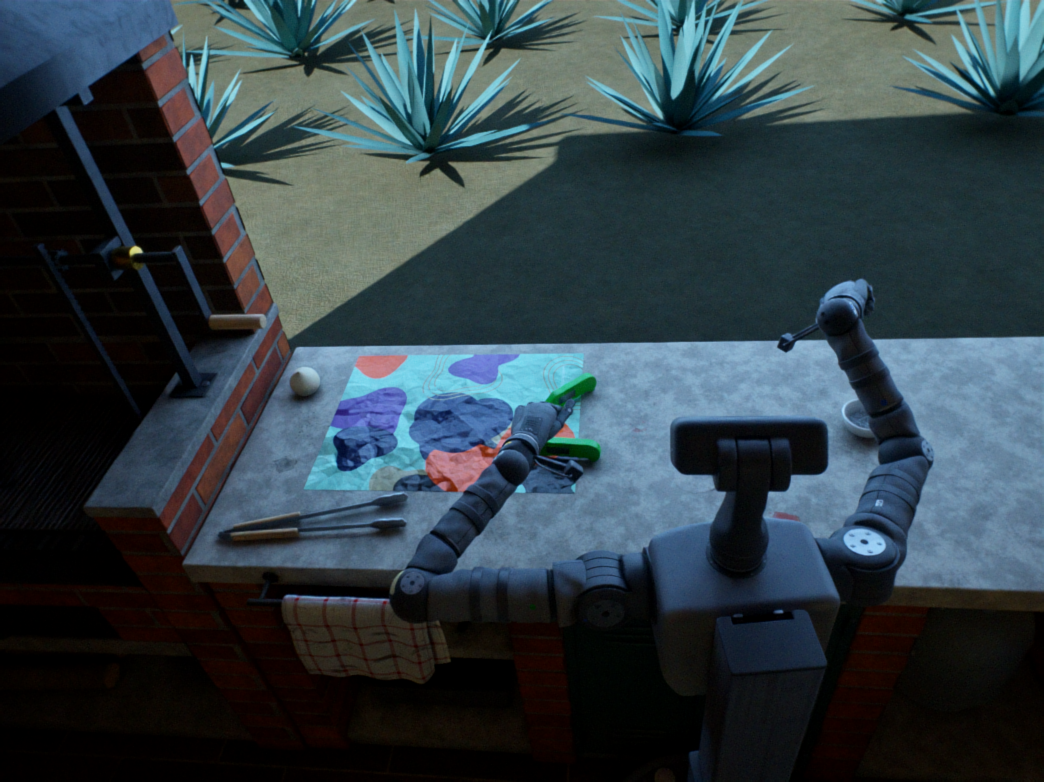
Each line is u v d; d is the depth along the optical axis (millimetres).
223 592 1640
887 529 1077
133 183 1591
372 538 1529
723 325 3423
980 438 1576
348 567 1480
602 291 3721
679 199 4349
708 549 1039
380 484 1638
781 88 5433
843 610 1454
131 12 1358
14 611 1767
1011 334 3187
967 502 1458
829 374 1768
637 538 1466
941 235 3803
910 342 1826
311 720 2022
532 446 1269
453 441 1717
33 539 1834
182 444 1558
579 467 1242
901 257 3692
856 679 1607
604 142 5038
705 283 3688
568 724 1884
